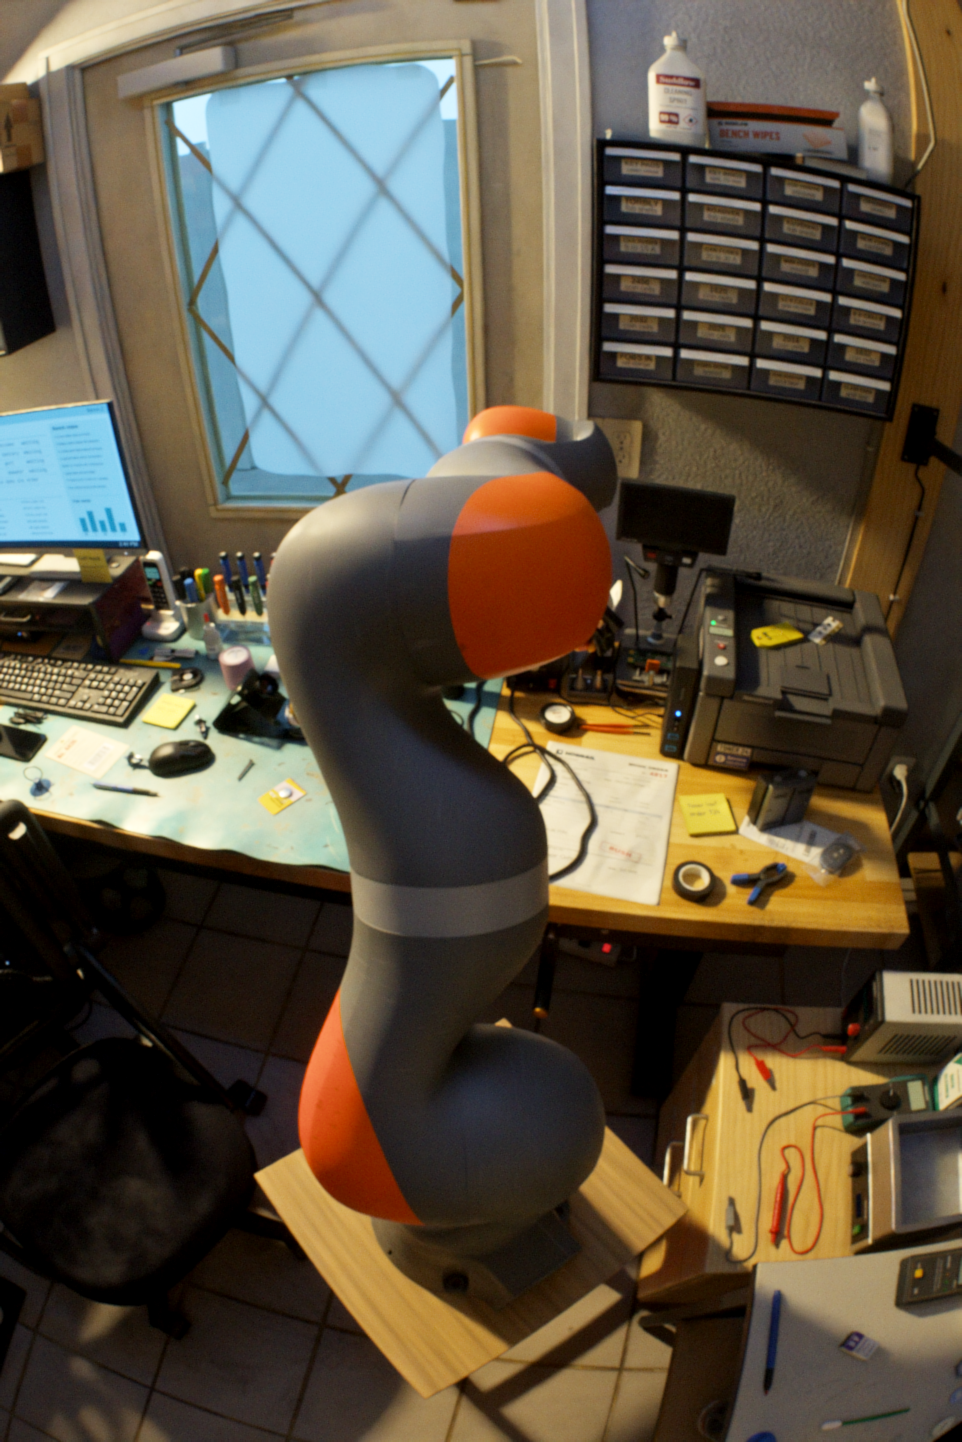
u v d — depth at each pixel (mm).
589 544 433
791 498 1317
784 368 1013
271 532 1665
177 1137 1027
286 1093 1557
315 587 450
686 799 1113
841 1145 865
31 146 1013
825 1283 567
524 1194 468
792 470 1280
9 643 1545
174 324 1347
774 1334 527
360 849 472
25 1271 1151
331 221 1173
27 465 1235
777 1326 534
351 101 1006
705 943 1031
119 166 1125
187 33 914
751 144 842
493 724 1271
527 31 865
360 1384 1032
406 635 438
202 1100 1090
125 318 1362
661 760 1188
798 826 1064
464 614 423
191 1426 911
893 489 1225
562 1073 518
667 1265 967
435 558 418
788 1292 570
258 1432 921
